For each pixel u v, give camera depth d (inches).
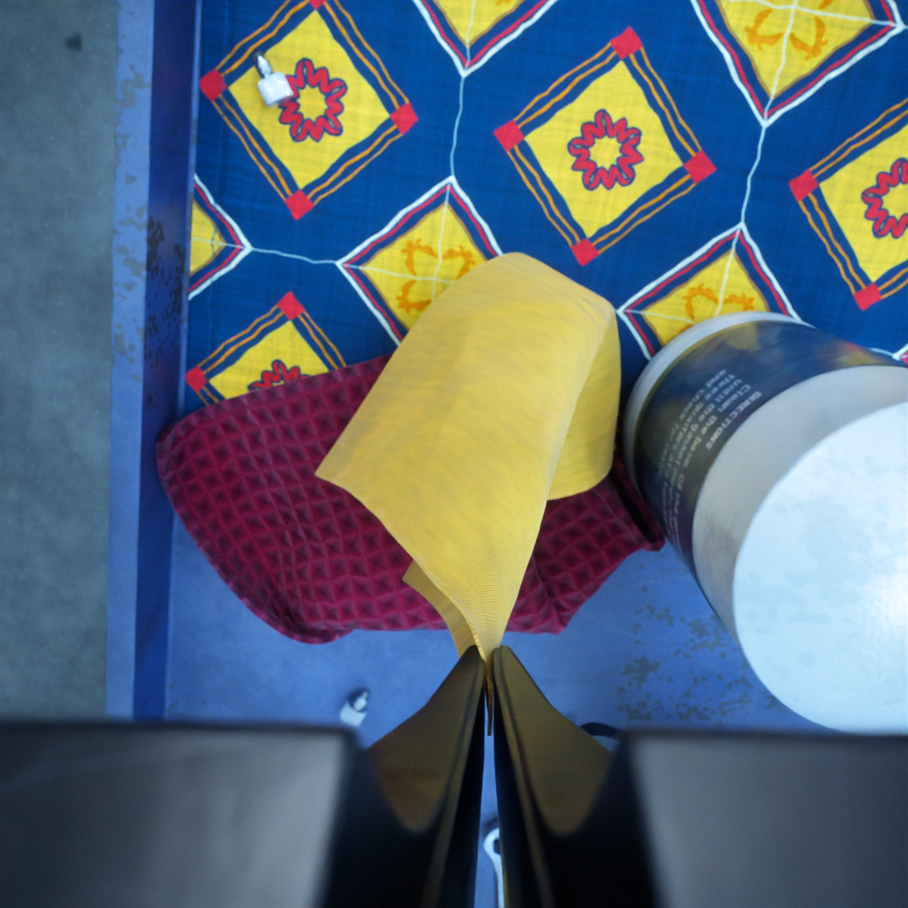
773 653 8.12
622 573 14.19
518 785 3.07
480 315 10.23
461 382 8.64
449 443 7.59
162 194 11.53
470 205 12.29
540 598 13.59
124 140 10.80
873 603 7.47
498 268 11.58
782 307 12.57
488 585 5.77
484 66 11.66
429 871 2.40
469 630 6.73
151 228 11.33
